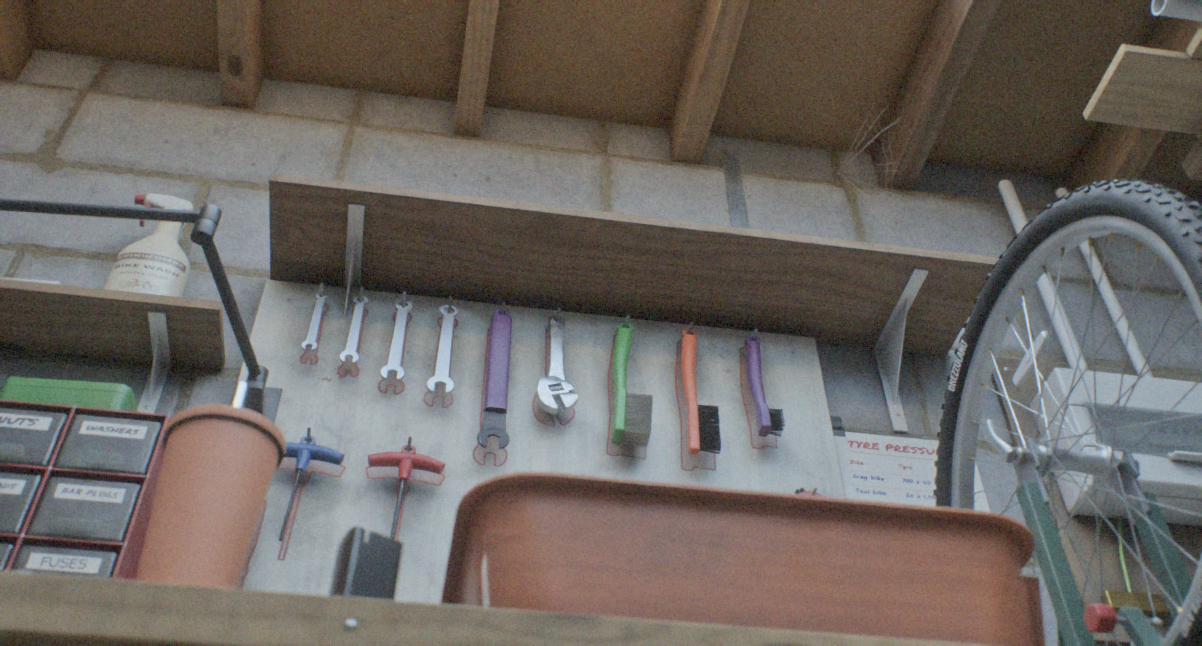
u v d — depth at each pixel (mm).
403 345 1823
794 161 2463
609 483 990
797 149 2496
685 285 1933
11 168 2026
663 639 861
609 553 959
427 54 2340
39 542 1356
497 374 1754
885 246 1894
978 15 2127
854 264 1904
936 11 2263
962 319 1994
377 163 2193
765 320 1991
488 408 1706
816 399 1882
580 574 943
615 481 988
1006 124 2472
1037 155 2530
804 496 1008
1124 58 2015
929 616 970
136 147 2117
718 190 2300
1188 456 1801
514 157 2271
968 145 2510
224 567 892
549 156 2291
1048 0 2269
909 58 2357
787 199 2315
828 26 2304
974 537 1024
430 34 2308
